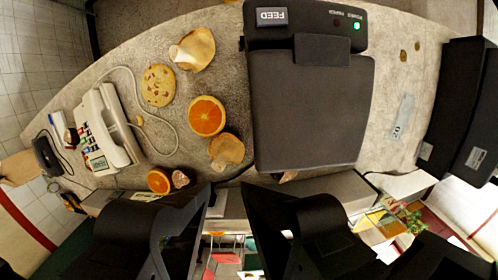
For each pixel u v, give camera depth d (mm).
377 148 277
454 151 160
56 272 277
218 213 250
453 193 1075
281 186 308
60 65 557
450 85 149
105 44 887
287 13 90
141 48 203
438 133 204
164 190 302
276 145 137
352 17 87
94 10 706
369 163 297
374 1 655
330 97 114
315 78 108
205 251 2060
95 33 811
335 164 145
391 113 236
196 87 239
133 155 269
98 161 255
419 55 167
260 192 72
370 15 156
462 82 117
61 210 534
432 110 216
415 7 564
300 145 136
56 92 562
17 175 233
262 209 58
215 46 207
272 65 105
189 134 280
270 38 105
